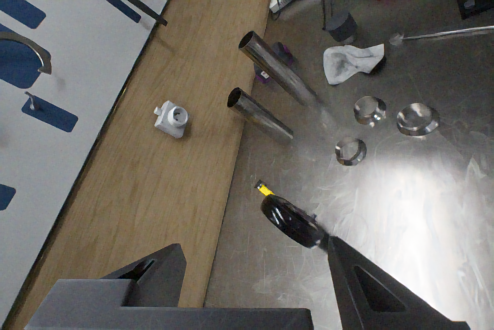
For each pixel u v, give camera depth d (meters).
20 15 0.490
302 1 0.945
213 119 0.783
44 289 0.445
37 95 0.482
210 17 0.870
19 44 0.479
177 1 0.787
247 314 0.068
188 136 0.711
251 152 0.771
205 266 0.661
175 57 0.738
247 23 1.002
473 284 0.305
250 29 1.006
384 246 0.396
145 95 0.651
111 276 0.099
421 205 0.382
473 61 0.415
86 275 0.489
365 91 0.553
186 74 0.751
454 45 0.450
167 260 0.111
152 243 0.585
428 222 0.367
